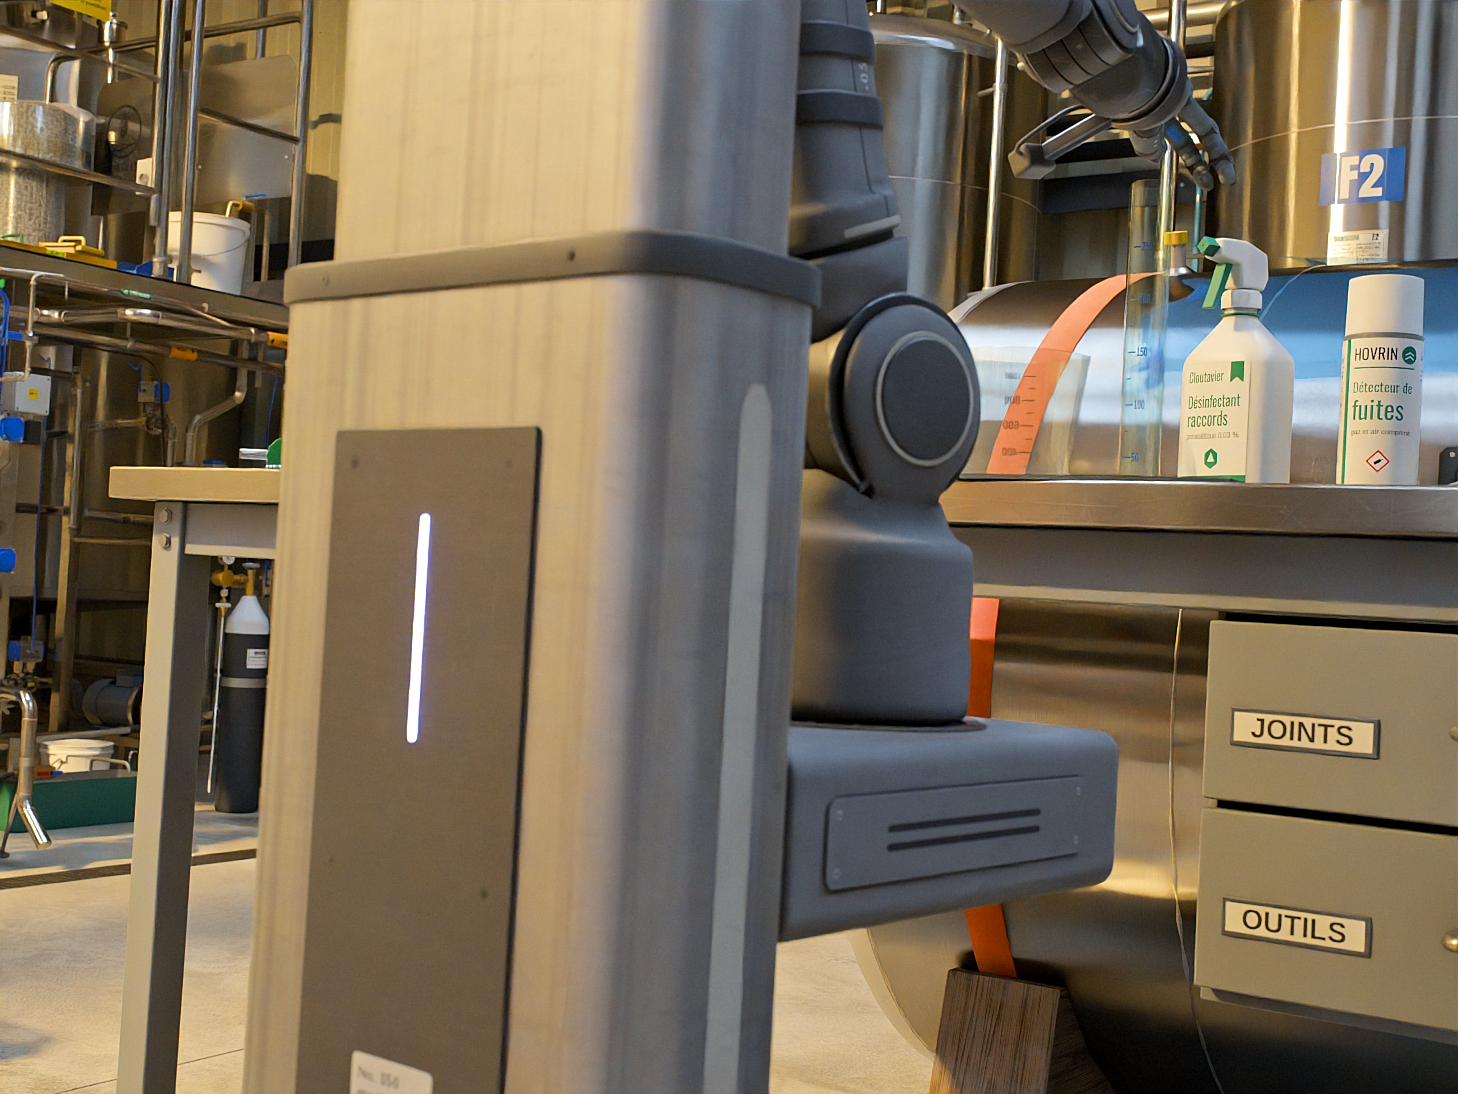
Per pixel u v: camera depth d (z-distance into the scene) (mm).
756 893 689
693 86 675
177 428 6739
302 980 746
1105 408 2078
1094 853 923
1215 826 1176
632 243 655
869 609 861
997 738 862
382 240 765
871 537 865
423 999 699
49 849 5044
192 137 5692
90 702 6277
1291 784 1151
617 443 656
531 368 683
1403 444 1578
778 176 709
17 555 6998
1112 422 2060
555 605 668
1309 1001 1139
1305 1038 1927
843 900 759
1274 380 1614
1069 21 1092
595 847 652
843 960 4096
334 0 8622
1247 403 1616
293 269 778
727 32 683
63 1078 2873
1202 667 1892
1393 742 1119
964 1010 2101
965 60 5462
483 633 689
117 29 7283
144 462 7286
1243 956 1163
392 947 712
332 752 742
